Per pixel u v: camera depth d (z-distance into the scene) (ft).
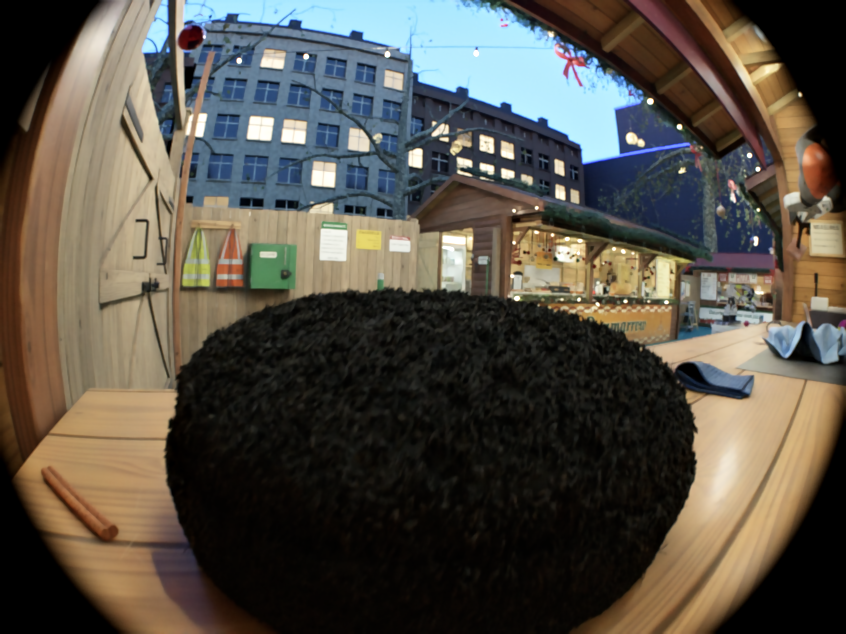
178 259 9.589
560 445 0.297
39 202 0.635
